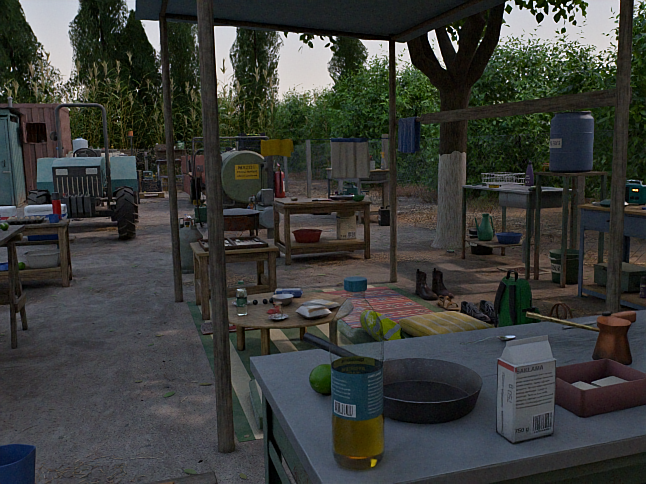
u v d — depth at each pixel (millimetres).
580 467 992
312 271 6264
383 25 5024
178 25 21108
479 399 1142
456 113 4475
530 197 5576
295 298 3916
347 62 23718
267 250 4582
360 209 6796
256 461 2465
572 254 5361
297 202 6688
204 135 2359
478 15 6684
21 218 5655
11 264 4042
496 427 1004
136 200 10314
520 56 12326
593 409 1058
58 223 5671
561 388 1094
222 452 2535
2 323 4575
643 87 7893
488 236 6578
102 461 2490
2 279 5609
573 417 1059
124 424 2824
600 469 1006
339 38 24346
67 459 2513
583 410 1052
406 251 7333
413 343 1476
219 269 2426
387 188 10806
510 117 11805
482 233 6583
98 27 21440
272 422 1378
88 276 6256
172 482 1255
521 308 3834
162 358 3723
